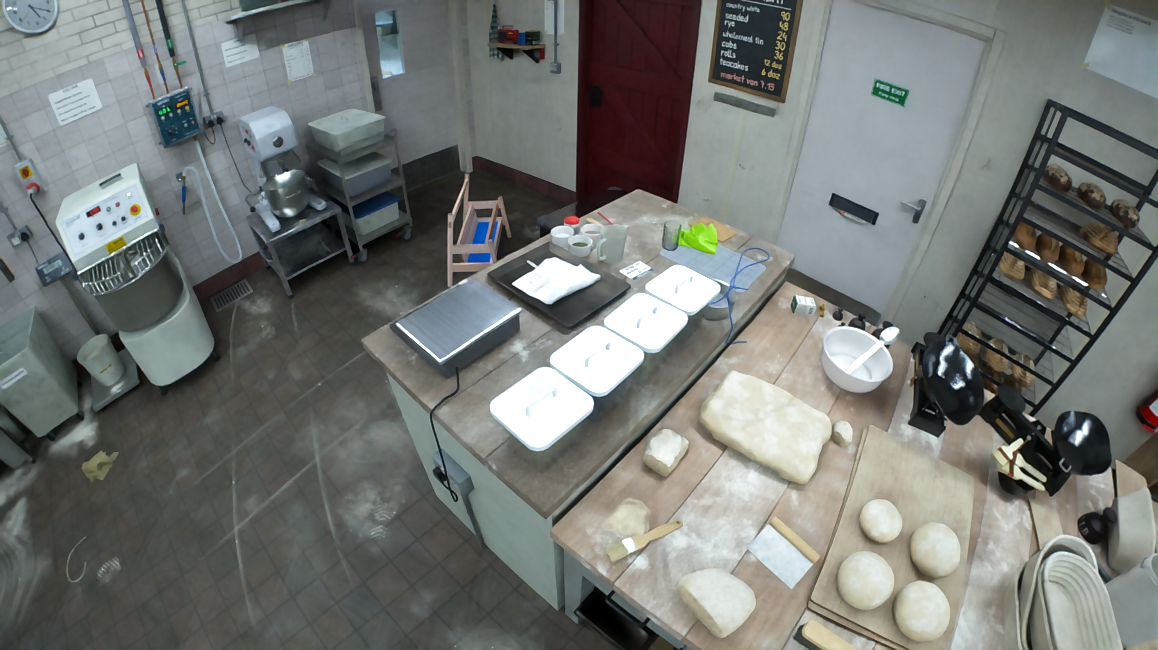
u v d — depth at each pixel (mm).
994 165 1735
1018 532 946
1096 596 622
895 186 2214
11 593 1251
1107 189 1346
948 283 2210
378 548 1816
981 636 761
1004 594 825
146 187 2233
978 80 1594
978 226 1941
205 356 2459
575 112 3508
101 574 1464
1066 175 1300
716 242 1831
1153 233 1244
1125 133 1184
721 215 3123
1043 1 1188
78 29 1561
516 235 3704
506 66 3713
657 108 3097
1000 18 1365
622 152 3511
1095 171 1137
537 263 1698
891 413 1304
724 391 1298
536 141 3969
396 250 3547
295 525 1850
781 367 1456
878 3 1725
